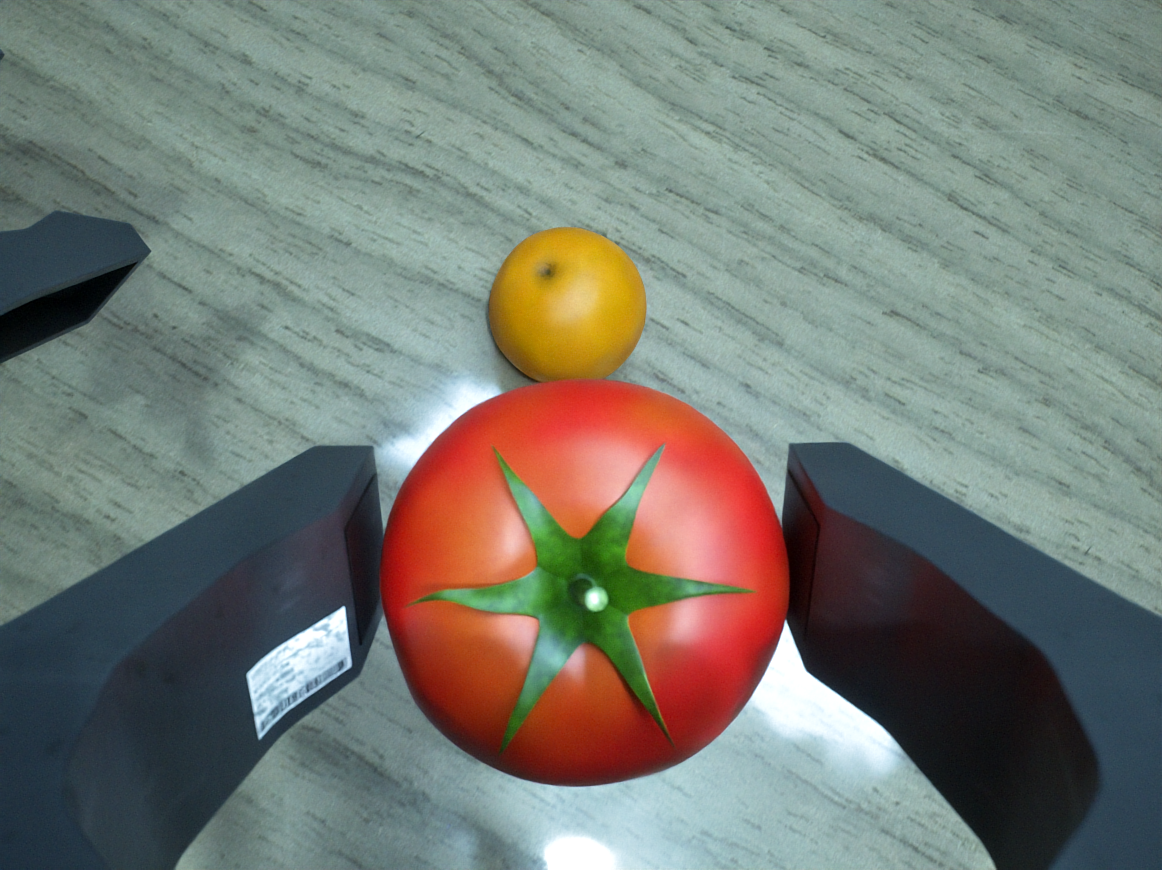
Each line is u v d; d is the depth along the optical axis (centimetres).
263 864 33.4
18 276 15.1
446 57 44.5
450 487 10.7
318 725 35.0
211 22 43.8
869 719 37.2
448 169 42.7
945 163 45.6
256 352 39.1
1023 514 40.5
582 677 10.4
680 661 10.3
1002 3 49.2
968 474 40.8
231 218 40.9
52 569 35.7
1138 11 50.0
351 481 11.0
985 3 49.0
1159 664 7.4
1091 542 40.4
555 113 44.2
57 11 43.1
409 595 10.8
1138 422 42.4
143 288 39.5
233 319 39.5
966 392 42.0
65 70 42.2
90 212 40.3
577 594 10.0
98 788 6.8
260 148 42.0
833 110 45.9
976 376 42.3
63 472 36.8
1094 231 45.4
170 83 42.6
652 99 45.0
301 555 9.9
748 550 10.7
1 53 19.4
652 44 46.0
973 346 42.7
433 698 10.8
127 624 8.0
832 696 37.3
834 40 47.2
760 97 45.7
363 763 34.8
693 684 10.4
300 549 9.9
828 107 45.9
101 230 18.0
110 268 17.6
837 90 46.3
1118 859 5.5
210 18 43.8
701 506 10.6
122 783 7.4
